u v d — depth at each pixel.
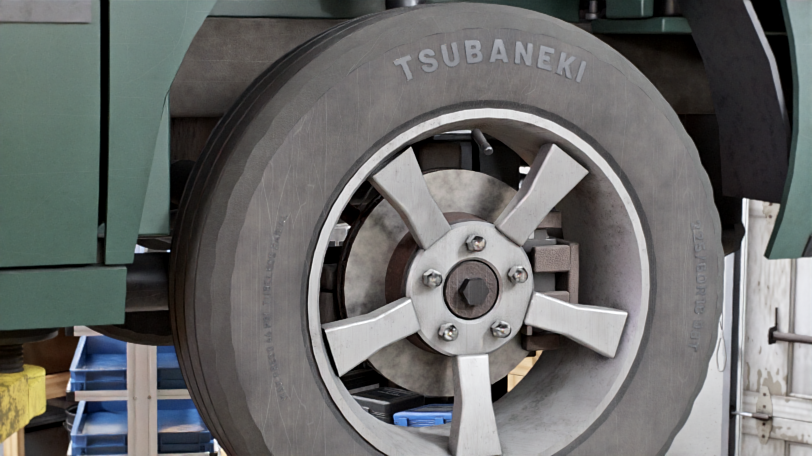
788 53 2.436
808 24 2.021
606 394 1.966
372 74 1.806
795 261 4.981
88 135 1.692
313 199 1.800
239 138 1.812
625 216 1.956
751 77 2.067
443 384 1.995
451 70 1.837
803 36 2.015
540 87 1.884
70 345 6.750
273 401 1.801
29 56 1.654
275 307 1.793
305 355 1.820
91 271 1.740
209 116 2.131
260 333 1.787
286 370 1.806
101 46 1.788
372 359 1.958
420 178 1.865
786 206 2.035
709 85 2.167
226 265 1.776
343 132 1.799
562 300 2.008
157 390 4.583
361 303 1.945
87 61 1.676
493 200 1.993
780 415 5.043
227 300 1.777
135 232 1.744
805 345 4.986
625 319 1.976
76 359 4.716
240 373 1.788
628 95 1.923
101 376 4.578
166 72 1.709
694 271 1.978
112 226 1.731
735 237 2.532
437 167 2.002
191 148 2.651
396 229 1.951
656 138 1.941
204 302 1.792
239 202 1.775
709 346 2.003
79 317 1.754
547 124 1.900
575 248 2.007
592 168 1.938
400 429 1.976
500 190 1.995
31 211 1.693
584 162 1.935
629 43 2.338
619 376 1.970
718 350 5.071
